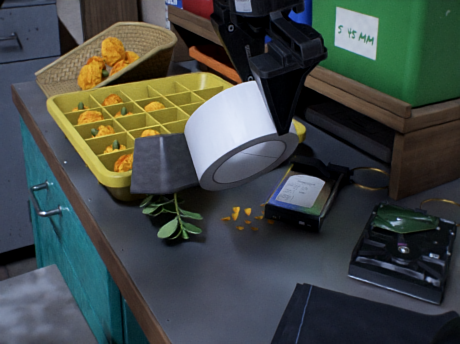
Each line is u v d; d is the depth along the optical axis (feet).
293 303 1.813
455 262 2.048
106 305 2.440
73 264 2.979
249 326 1.726
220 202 2.418
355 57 2.633
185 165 2.163
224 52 4.198
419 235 2.089
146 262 2.015
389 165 2.787
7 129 6.242
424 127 2.399
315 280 1.940
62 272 3.456
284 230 2.227
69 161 2.753
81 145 2.521
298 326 1.702
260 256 2.063
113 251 2.081
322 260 2.048
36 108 3.417
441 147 2.511
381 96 2.411
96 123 2.829
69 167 2.693
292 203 2.282
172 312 1.777
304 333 1.675
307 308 1.780
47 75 3.855
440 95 2.481
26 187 6.565
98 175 2.314
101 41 4.012
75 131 2.667
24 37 6.036
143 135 2.699
